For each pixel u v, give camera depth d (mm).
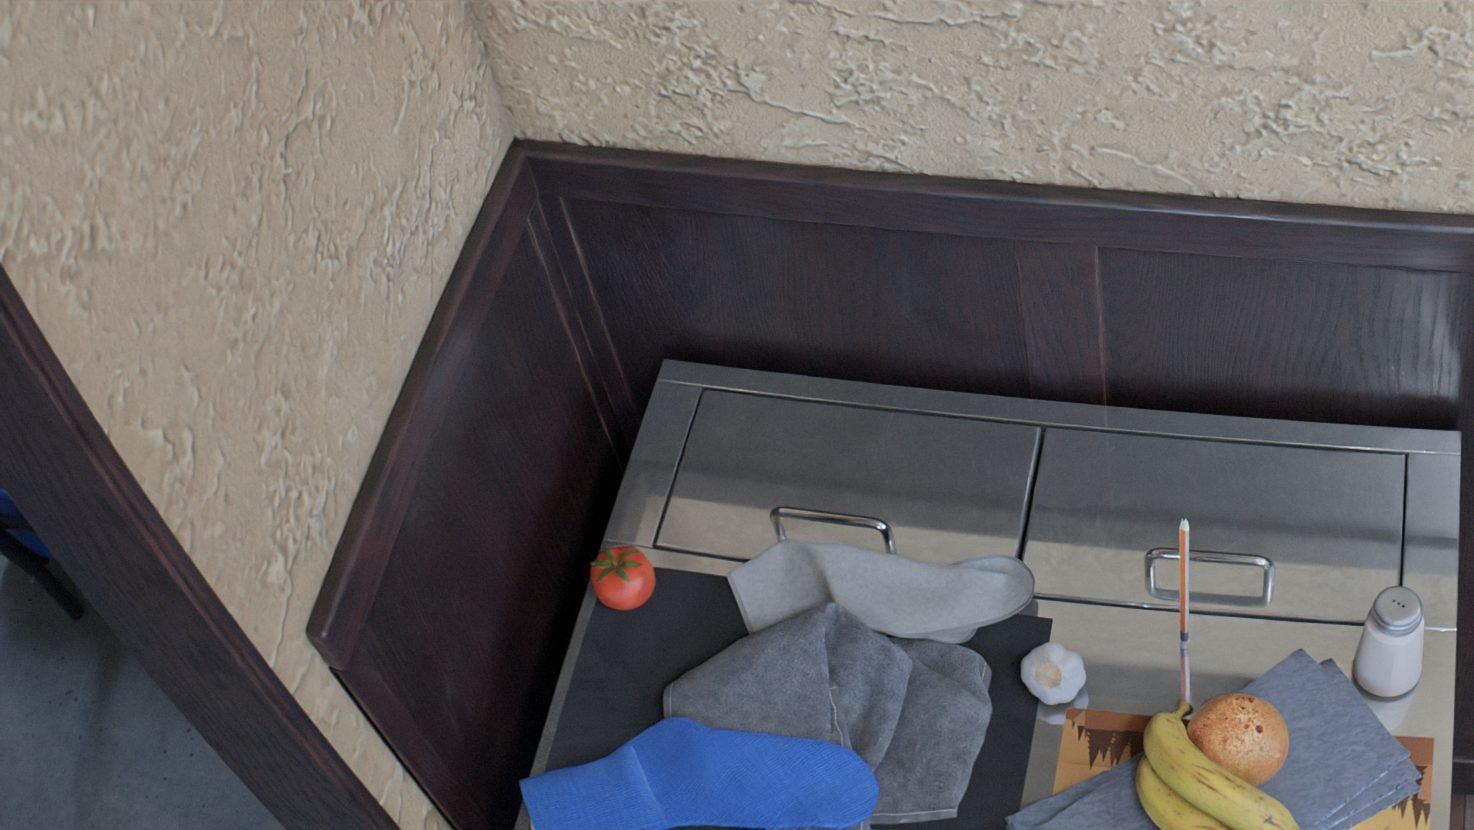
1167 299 1594
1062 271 1579
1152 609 1519
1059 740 1421
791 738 1376
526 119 1539
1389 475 1614
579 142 1551
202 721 1176
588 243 1632
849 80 1466
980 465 1622
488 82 1499
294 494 1175
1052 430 1651
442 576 1406
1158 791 1324
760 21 1433
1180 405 1694
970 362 1683
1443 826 1361
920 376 1706
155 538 977
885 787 1378
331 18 1218
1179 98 1443
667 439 1636
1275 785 1364
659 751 1389
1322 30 1382
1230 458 1629
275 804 1276
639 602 1481
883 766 1391
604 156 1538
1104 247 1557
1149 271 1572
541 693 1613
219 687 1117
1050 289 1597
